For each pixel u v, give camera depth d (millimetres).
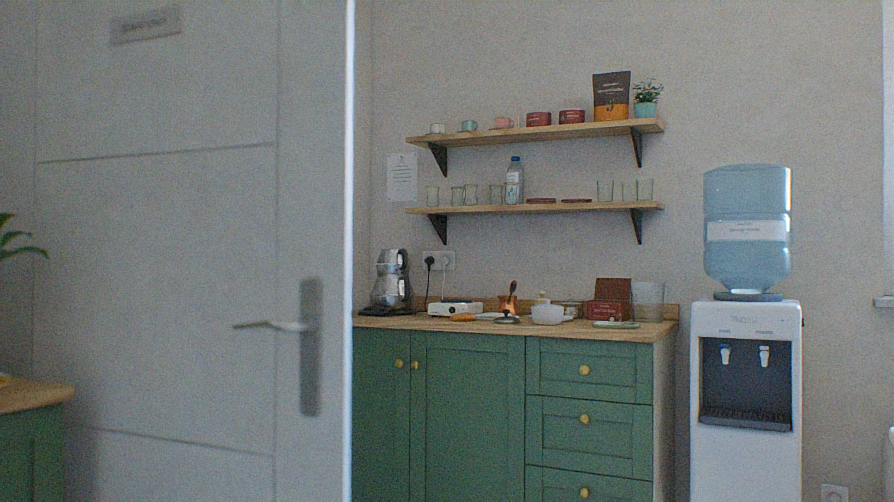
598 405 2213
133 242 1436
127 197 1445
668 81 2598
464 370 2421
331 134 1229
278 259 1275
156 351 1403
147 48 1427
